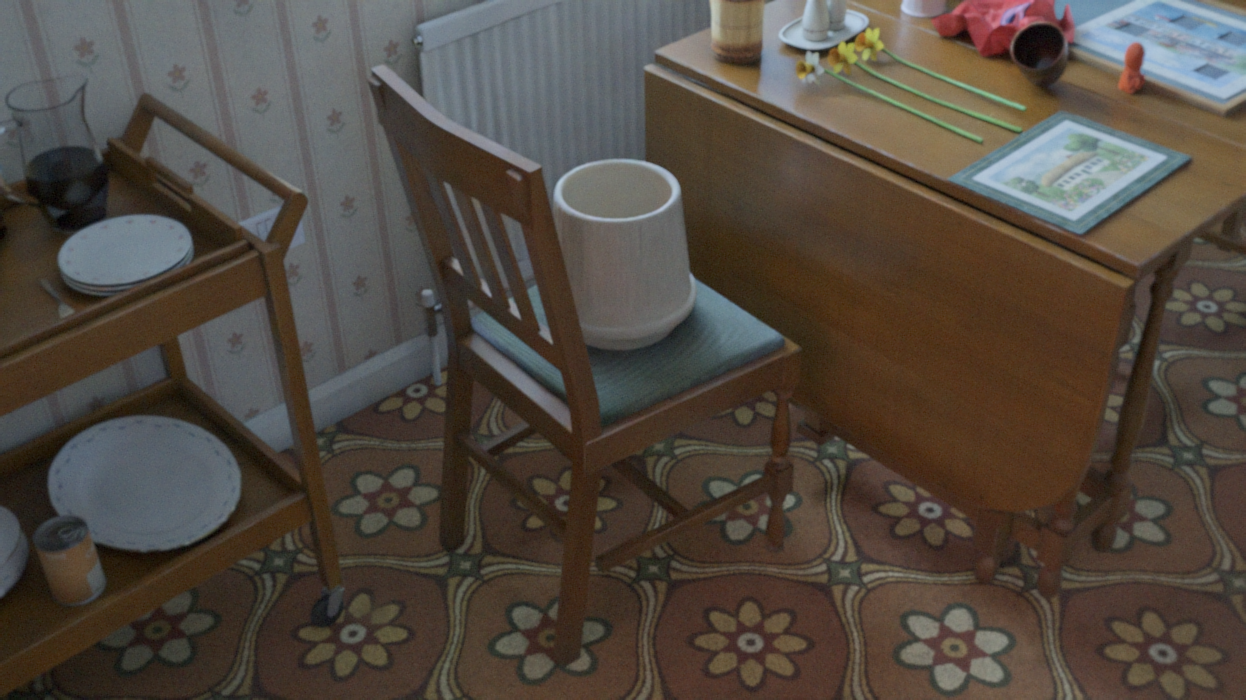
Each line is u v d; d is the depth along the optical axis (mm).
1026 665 2345
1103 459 2739
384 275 2817
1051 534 2375
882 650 2376
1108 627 2406
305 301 2713
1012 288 2067
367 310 2826
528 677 2347
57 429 2425
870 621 2427
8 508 2325
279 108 2493
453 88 2654
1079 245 1979
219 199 2491
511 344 2300
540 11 2715
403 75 2640
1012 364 2127
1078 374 2042
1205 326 3069
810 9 2450
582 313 2219
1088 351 2012
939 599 2463
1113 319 1958
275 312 2072
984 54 2431
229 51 2382
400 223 2787
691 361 2246
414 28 2612
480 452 2415
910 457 2379
